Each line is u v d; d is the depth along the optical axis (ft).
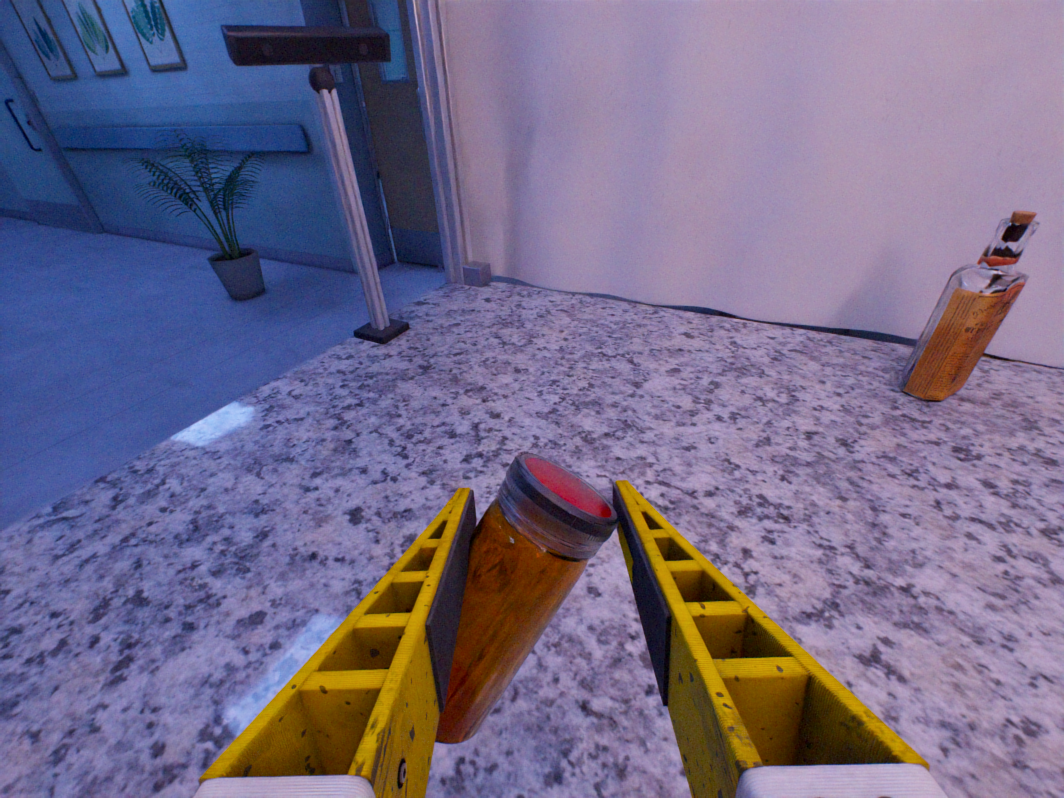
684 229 2.210
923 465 1.389
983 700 0.873
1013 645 0.953
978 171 1.668
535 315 2.408
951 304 1.484
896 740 0.197
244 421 1.733
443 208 2.606
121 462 5.651
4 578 1.199
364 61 1.737
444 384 1.887
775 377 1.822
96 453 5.819
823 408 1.643
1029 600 1.030
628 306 2.450
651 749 0.833
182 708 0.923
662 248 2.282
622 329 2.229
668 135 2.019
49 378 7.491
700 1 1.744
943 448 1.446
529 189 2.474
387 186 10.655
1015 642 0.957
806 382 1.784
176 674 0.979
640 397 1.749
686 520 1.257
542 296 2.617
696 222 2.184
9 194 17.862
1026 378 1.741
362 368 2.026
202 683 0.961
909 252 1.889
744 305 2.251
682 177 2.086
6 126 14.829
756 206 2.027
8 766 0.855
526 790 0.792
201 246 13.612
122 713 0.920
